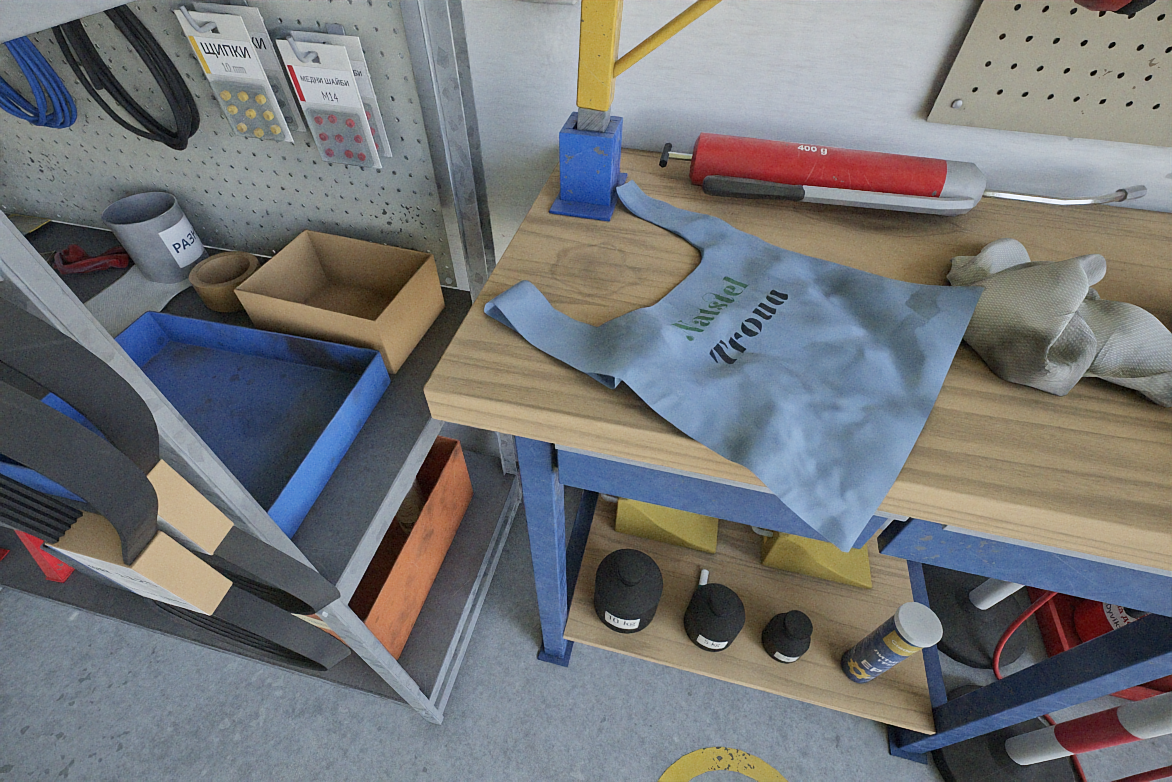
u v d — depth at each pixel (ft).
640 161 2.265
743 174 2.000
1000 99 1.907
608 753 3.212
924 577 3.841
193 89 2.390
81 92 2.545
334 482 2.103
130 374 0.983
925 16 1.821
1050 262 1.480
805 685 3.029
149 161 2.756
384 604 2.822
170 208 2.735
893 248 1.850
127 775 3.111
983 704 2.569
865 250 1.840
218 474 1.227
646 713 3.354
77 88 2.534
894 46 1.900
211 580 1.190
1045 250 1.854
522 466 1.873
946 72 1.919
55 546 1.025
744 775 3.148
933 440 1.298
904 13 1.828
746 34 1.978
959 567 1.631
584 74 1.716
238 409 2.327
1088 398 1.396
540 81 2.271
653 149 2.367
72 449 0.683
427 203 2.537
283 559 1.292
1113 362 1.396
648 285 1.693
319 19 2.041
